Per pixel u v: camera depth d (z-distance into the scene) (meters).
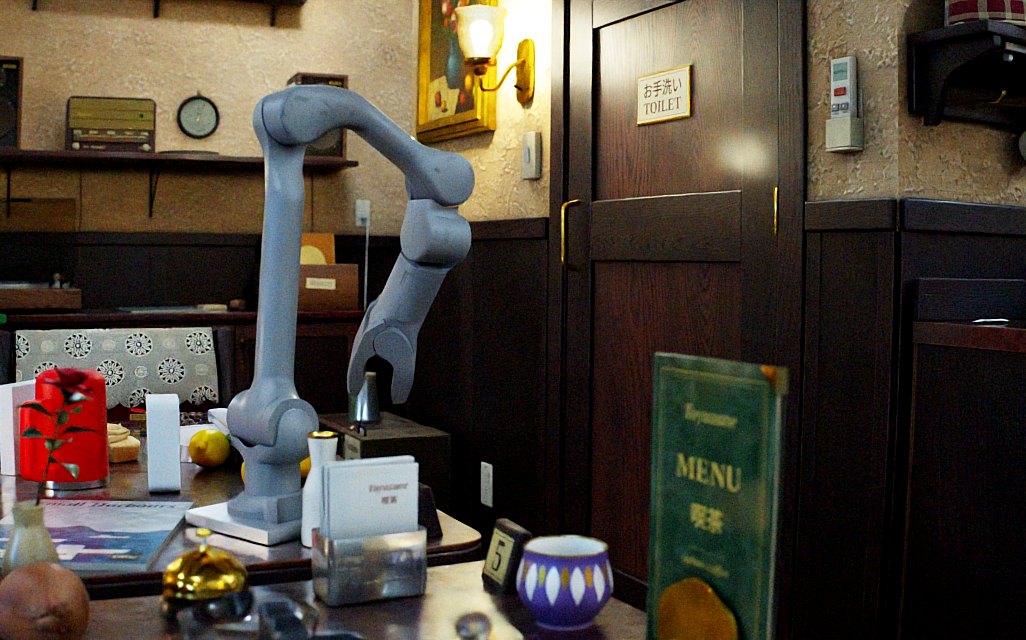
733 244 2.100
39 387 1.379
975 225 1.781
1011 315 1.814
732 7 2.099
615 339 2.507
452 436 3.301
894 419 1.730
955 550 1.634
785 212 1.947
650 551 0.815
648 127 2.373
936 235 1.753
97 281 4.408
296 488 1.231
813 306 1.889
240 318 4.225
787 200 1.941
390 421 3.435
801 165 1.906
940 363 1.667
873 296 1.762
